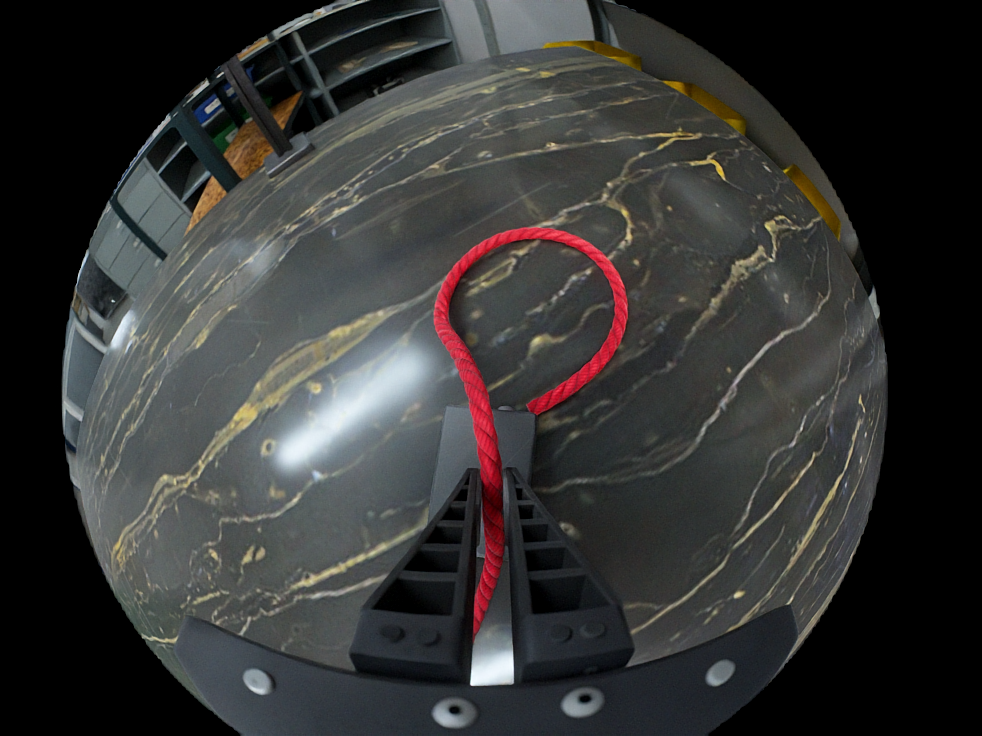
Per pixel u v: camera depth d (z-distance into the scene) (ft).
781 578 0.445
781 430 0.543
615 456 0.600
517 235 0.734
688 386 0.610
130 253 3.192
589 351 0.661
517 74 1.038
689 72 1.490
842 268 0.586
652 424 0.604
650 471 0.581
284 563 0.633
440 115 0.976
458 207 0.812
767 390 0.572
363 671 0.173
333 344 0.755
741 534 0.507
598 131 0.848
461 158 0.874
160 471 0.763
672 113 0.863
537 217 0.768
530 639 0.180
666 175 0.764
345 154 0.988
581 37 2.090
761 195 0.708
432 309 0.737
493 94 0.988
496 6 2.239
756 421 0.562
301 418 0.718
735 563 0.492
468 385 0.470
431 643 0.177
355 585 0.602
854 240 0.909
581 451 0.613
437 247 0.783
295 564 0.629
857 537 0.348
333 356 0.746
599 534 0.567
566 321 0.684
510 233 0.735
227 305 0.871
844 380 0.517
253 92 0.675
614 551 0.553
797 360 0.570
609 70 1.010
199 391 0.803
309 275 0.830
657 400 0.614
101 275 4.082
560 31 2.190
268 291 0.846
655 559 0.534
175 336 0.901
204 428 0.764
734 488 0.538
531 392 0.657
